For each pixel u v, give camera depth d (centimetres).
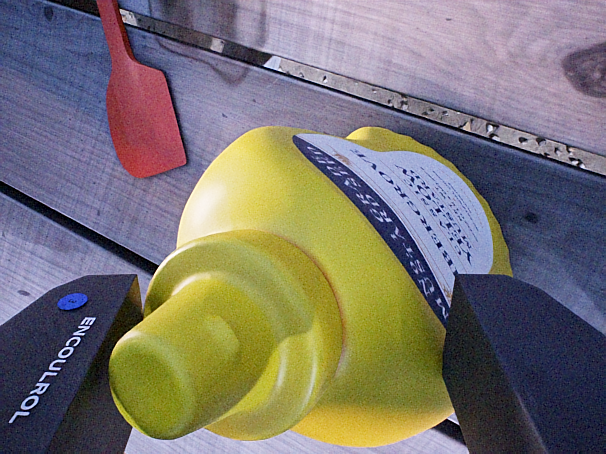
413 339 10.7
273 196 11.1
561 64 21.4
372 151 17.4
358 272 10.2
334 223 10.6
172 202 31.6
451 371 10.6
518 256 23.3
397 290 10.5
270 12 26.9
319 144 14.9
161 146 30.8
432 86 23.9
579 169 22.4
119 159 32.6
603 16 20.5
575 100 21.4
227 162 12.8
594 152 21.5
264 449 31.3
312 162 12.6
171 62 30.1
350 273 10.2
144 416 8.1
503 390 7.9
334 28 25.5
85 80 33.3
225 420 10.0
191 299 8.8
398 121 24.8
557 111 21.8
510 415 7.7
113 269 34.7
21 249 38.6
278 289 9.0
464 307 9.8
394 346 10.6
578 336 8.6
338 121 26.1
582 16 20.9
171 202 31.6
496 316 9.1
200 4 28.6
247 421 9.7
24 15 34.8
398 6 24.0
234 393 8.3
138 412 8.1
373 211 12.5
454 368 10.4
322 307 9.3
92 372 8.0
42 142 35.9
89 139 33.9
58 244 36.7
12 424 6.9
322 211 10.7
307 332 8.9
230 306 8.8
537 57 21.8
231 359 8.2
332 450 29.2
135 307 10.2
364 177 14.3
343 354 10.2
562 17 21.2
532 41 21.8
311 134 15.7
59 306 9.3
